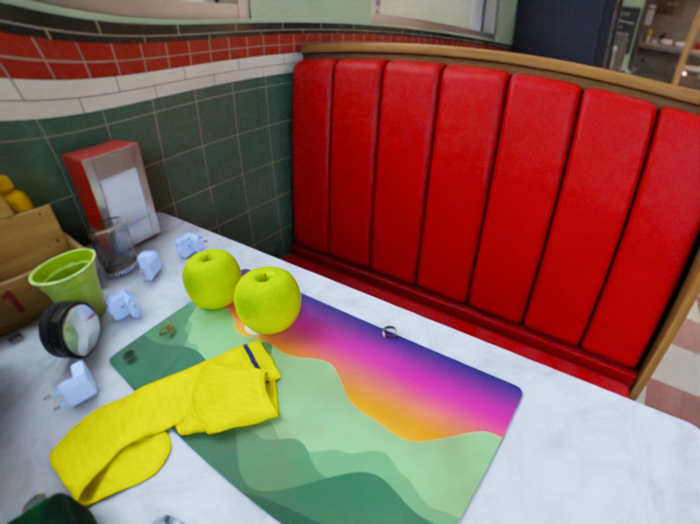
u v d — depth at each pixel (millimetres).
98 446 298
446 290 970
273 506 283
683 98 555
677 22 4786
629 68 3895
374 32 1115
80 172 489
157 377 379
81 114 528
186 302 491
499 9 1855
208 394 357
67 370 372
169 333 430
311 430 347
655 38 4859
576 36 1979
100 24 503
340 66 825
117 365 385
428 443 343
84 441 299
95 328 402
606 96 596
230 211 941
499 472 323
